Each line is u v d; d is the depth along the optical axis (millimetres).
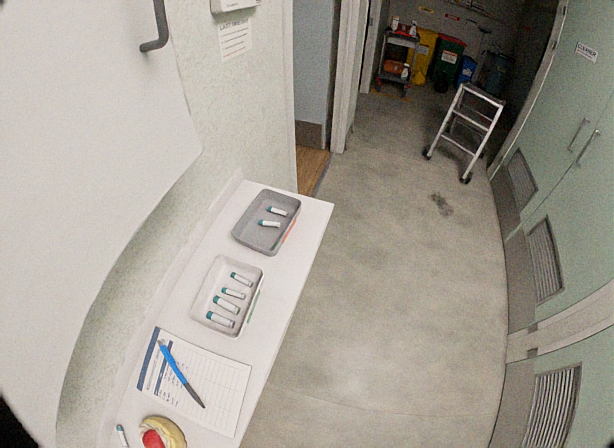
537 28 1872
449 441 659
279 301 369
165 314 327
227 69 368
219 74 353
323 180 1858
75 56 65
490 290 1274
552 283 843
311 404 871
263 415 808
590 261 585
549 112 1079
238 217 475
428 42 3087
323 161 2005
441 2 2846
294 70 1596
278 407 848
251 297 368
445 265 1409
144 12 99
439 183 1910
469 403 804
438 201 1773
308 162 1988
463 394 851
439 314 1194
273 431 752
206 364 280
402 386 930
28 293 52
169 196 328
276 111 625
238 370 282
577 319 542
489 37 2950
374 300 1262
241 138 497
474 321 1145
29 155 55
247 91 458
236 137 477
